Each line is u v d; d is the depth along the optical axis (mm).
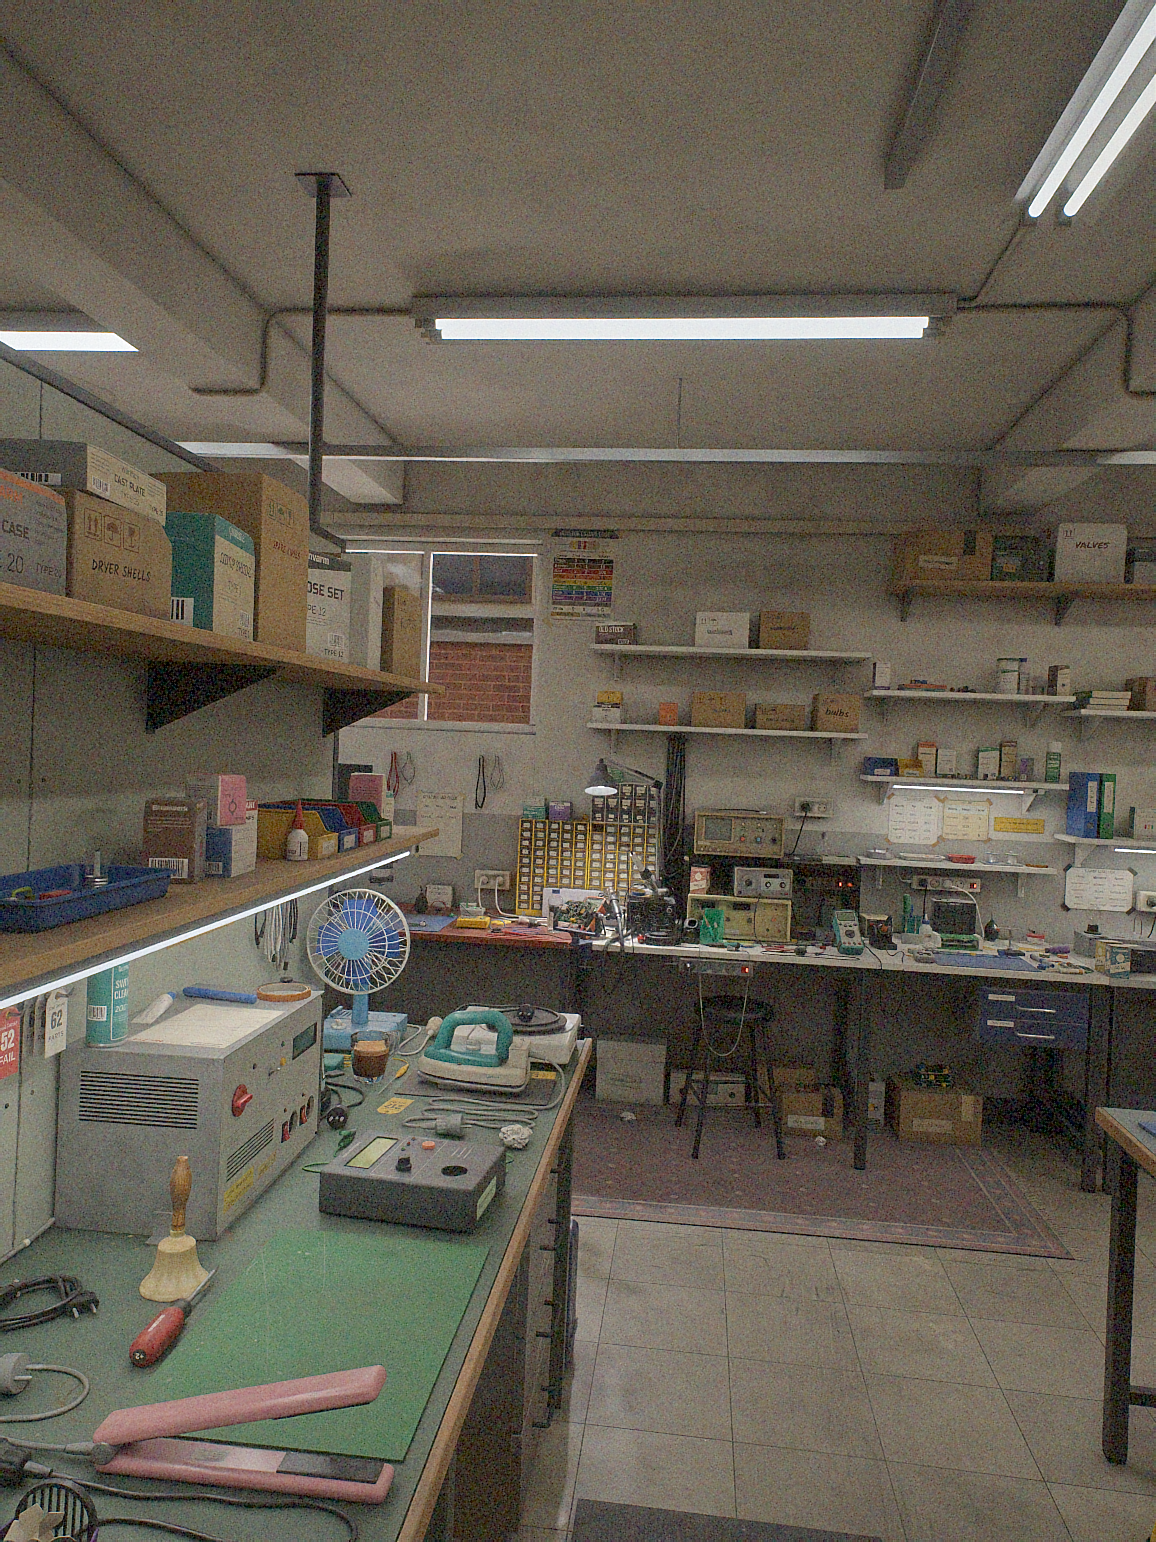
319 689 2477
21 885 1302
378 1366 1023
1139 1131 2327
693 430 4320
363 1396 992
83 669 1534
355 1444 1073
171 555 1294
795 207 2525
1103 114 1984
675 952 4031
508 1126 1885
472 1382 1209
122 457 1612
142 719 1700
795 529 4611
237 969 2099
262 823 1861
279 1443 1071
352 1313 1309
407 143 2325
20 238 2330
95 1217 1501
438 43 1991
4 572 1004
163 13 1950
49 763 1464
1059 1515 2252
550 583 4764
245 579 1550
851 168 2351
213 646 1355
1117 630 4499
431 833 2515
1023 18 1868
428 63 2050
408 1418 1116
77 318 3367
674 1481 2290
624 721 4738
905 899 4462
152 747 1735
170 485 1626
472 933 4173
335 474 4305
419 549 4932
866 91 2081
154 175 2514
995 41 1929
